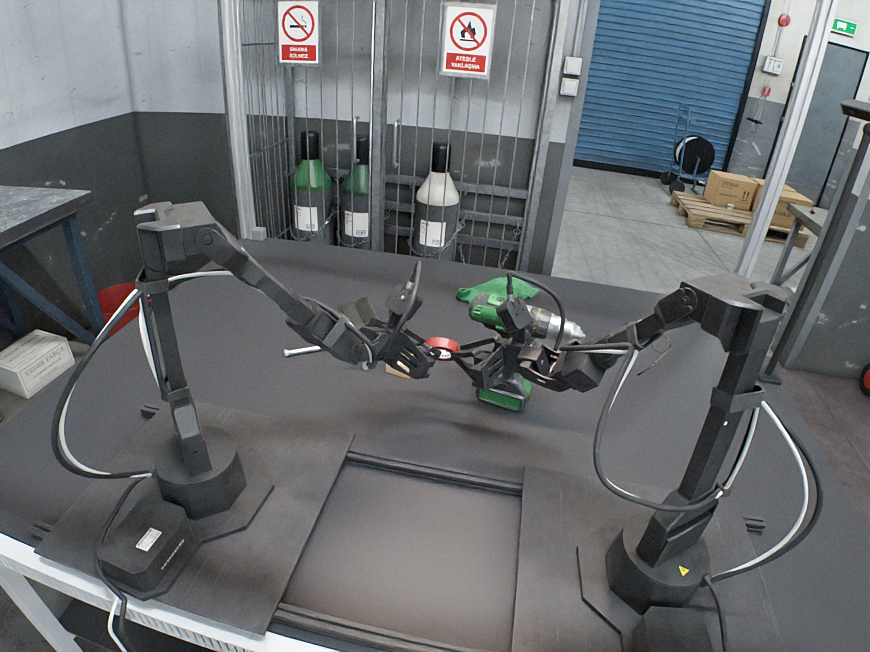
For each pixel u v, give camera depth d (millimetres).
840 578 700
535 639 600
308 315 689
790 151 1223
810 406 2309
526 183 2369
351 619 634
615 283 3350
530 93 2155
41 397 939
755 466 918
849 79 5139
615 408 1049
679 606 604
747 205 4764
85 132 2211
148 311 554
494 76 2145
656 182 6022
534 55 2069
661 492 821
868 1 4649
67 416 902
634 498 559
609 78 5720
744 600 648
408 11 2061
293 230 2501
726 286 493
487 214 2449
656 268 3637
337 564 703
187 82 2383
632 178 6067
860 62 5008
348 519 772
